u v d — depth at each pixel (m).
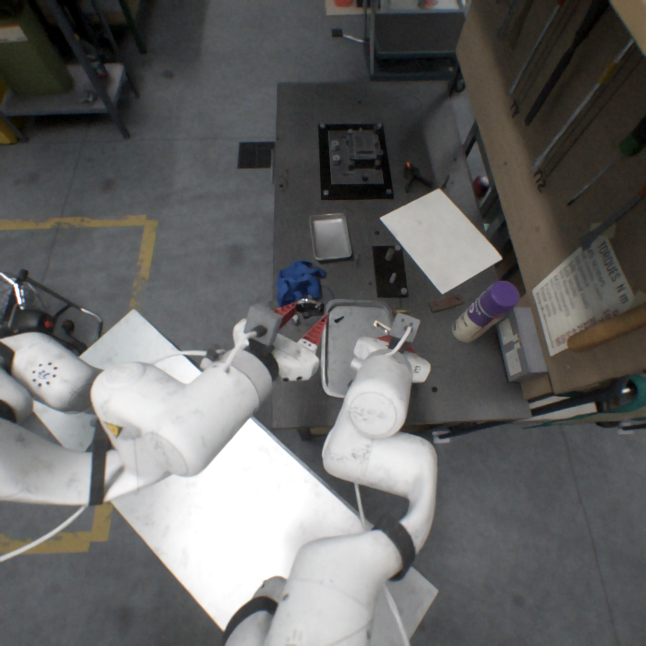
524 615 1.392
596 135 0.568
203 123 2.367
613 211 0.542
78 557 1.436
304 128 1.117
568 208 0.638
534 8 0.707
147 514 0.806
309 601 0.285
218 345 1.787
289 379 0.457
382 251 0.936
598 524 1.516
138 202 2.111
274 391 0.807
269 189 2.162
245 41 2.711
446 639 1.359
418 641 1.356
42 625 1.349
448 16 2.383
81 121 2.361
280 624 0.281
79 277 1.917
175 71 2.566
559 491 1.563
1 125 2.167
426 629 1.370
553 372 0.694
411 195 1.023
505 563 1.457
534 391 0.768
